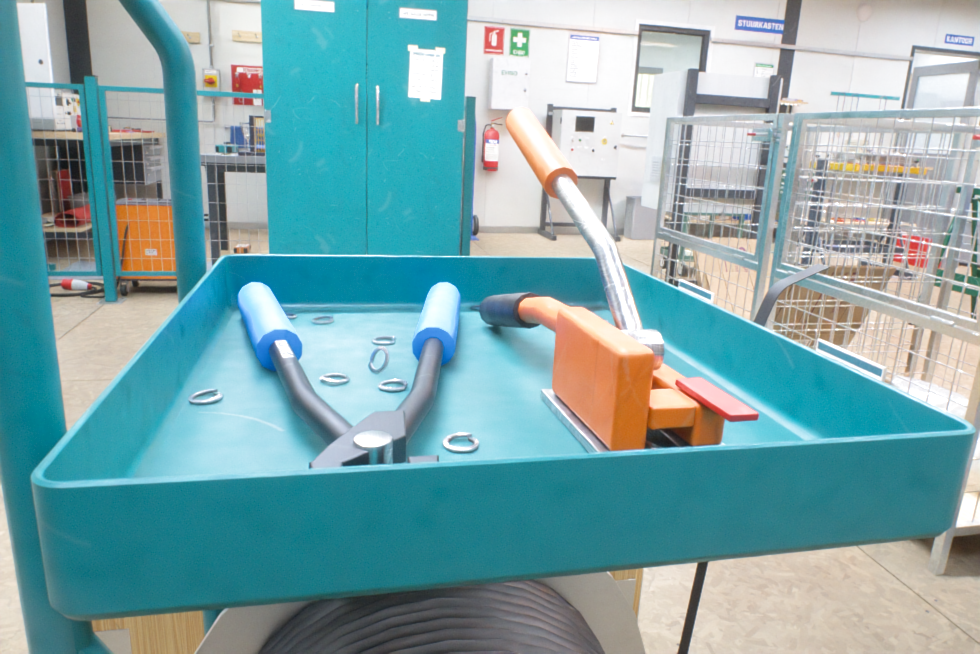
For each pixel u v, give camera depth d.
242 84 6.176
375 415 0.309
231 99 6.199
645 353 0.316
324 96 3.095
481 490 0.231
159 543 0.211
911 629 1.412
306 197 3.193
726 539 0.259
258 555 0.219
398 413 0.313
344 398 0.399
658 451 0.243
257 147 4.014
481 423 0.374
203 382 0.413
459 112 3.241
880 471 0.267
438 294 0.545
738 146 3.103
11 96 0.210
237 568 0.219
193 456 0.321
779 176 2.177
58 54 5.625
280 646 0.538
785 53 7.219
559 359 0.392
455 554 0.235
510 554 0.240
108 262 3.601
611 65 6.861
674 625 1.396
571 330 0.373
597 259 0.394
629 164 7.174
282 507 0.217
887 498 0.271
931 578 1.589
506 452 0.341
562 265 0.638
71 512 0.203
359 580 0.230
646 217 7.013
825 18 7.217
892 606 1.483
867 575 1.591
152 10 0.460
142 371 0.320
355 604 0.534
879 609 1.472
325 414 0.324
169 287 4.058
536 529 0.239
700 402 0.334
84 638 0.262
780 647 1.346
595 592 0.625
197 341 0.449
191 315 0.432
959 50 7.650
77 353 2.840
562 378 0.388
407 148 3.233
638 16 6.791
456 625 0.499
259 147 4.017
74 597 0.210
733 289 2.954
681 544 0.255
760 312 0.472
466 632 0.494
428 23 3.108
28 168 0.219
